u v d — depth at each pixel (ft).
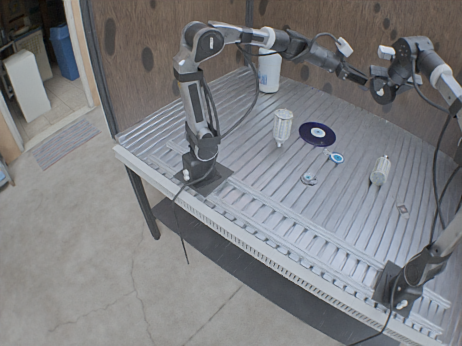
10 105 9.433
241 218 2.291
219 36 1.572
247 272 3.689
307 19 3.408
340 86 3.774
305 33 3.592
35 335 3.238
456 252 1.931
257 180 2.719
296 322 3.761
